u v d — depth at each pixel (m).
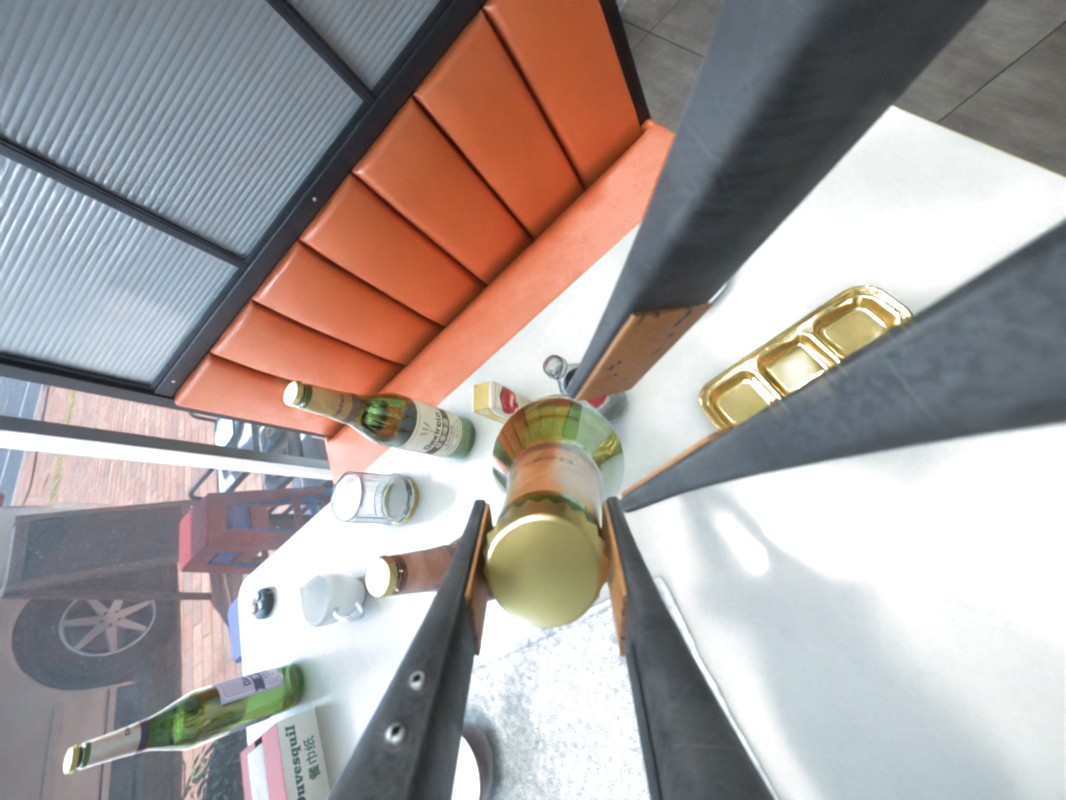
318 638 0.723
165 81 0.631
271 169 0.780
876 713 0.339
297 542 0.829
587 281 0.612
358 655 0.662
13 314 0.773
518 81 0.806
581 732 0.452
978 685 0.314
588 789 0.434
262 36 0.641
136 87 0.623
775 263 0.475
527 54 0.775
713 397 0.466
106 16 0.560
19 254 0.712
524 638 0.520
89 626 2.263
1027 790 0.289
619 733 0.432
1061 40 0.964
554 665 0.487
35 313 0.788
